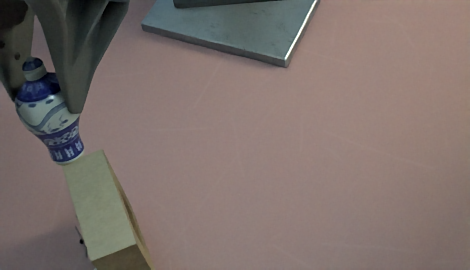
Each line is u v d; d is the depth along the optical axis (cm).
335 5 89.9
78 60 39.4
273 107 80.8
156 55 90.8
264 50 84.9
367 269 64.7
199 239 71.2
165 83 87.1
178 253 70.6
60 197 78.6
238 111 81.6
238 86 84.2
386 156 72.8
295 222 70.1
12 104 90.4
